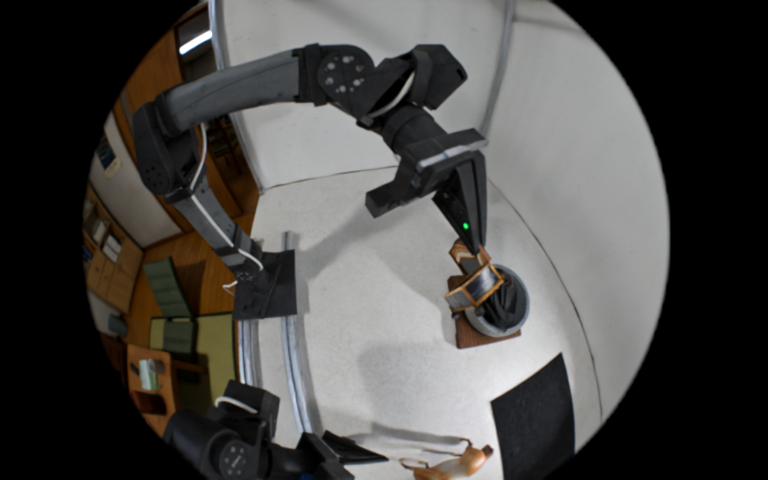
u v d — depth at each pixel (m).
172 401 0.354
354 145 0.702
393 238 0.583
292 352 0.352
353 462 0.122
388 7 0.294
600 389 0.182
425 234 0.595
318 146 0.660
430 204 0.678
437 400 0.315
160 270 0.821
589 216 0.346
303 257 0.537
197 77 2.175
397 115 0.166
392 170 0.804
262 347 0.375
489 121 0.677
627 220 0.202
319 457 0.126
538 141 0.475
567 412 0.197
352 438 0.260
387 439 0.260
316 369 0.358
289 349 0.360
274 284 0.440
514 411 0.260
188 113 0.104
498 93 0.562
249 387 0.144
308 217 0.631
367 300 0.466
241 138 0.512
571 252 0.434
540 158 0.494
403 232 0.598
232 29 0.217
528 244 0.576
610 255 0.273
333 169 0.762
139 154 0.087
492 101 0.594
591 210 0.334
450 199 0.187
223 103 0.116
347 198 0.689
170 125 0.097
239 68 0.098
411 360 0.377
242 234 0.315
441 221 0.630
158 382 0.382
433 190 0.176
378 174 0.783
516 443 0.195
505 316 0.351
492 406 0.283
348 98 0.144
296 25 0.292
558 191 0.453
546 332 0.380
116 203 0.729
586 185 0.337
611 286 0.265
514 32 0.305
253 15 0.208
